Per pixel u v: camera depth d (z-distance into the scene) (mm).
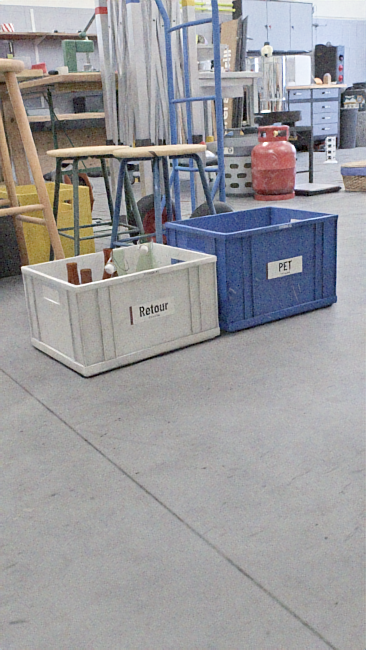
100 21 2727
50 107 3114
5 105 3079
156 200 1927
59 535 909
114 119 2823
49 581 819
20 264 2495
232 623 733
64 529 922
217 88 2285
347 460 1056
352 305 1876
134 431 1199
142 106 2630
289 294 1782
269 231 1683
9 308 2062
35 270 1633
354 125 8702
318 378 1384
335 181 5034
